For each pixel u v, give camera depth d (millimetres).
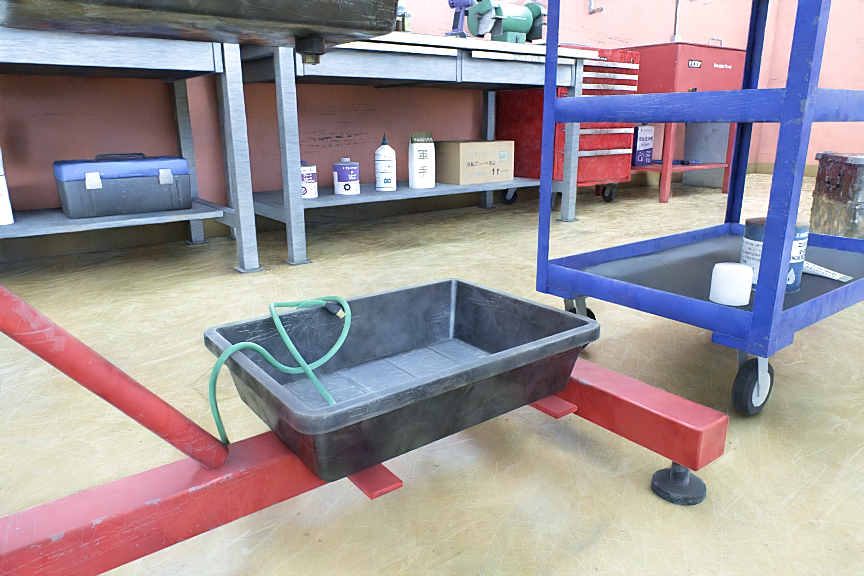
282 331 826
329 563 695
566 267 1316
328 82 2559
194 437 646
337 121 2891
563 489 831
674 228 2791
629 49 3628
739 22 4832
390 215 3190
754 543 723
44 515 592
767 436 965
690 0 4378
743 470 873
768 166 5426
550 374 797
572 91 2835
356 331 925
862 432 976
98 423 1021
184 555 709
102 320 1552
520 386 766
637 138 3757
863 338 1390
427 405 668
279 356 852
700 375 1196
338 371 900
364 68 2141
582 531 746
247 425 1011
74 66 1746
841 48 4832
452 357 948
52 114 2199
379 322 949
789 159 840
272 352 846
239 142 1930
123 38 1675
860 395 1105
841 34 4816
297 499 813
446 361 934
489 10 2698
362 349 931
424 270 2044
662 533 742
